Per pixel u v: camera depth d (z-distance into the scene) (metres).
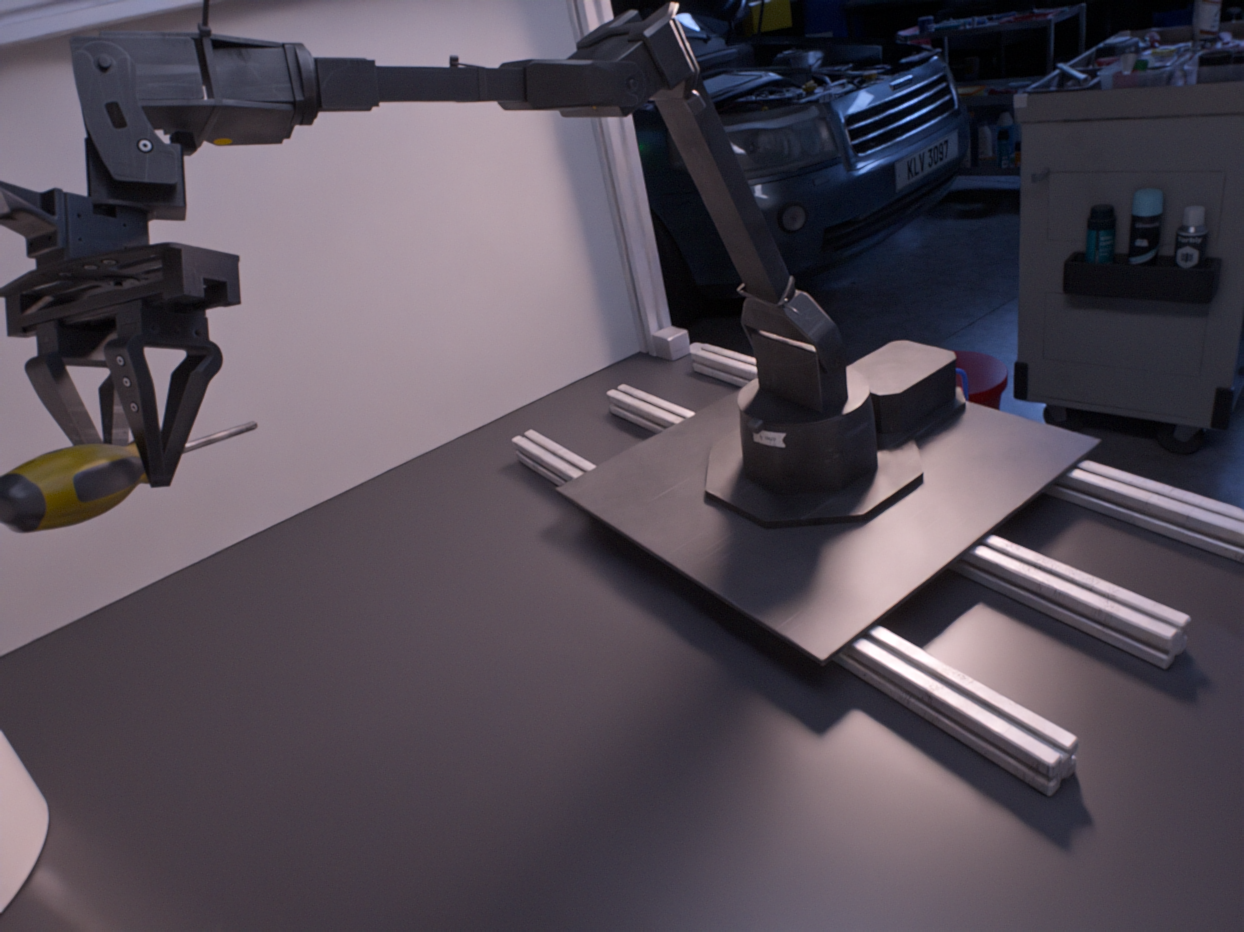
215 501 0.968
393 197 0.986
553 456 0.965
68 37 0.762
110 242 0.414
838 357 0.727
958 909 0.460
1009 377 2.734
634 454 0.917
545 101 0.531
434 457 1.092
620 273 1.207
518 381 1.160
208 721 0.725
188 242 0.874
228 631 0.839
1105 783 0.507
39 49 0.752
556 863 0.538
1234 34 2.335
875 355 0.889
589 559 0.825
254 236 0.910
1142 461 2.197
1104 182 1.923
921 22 4.197
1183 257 1.824
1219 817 0.473
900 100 3.165
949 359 0.847
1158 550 0.675
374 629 0.795
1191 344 1.967
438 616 0.793
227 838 0.607
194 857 0.597
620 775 0.589
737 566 0.711
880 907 0.471
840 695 0.613
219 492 0.968
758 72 3.854
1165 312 1.972
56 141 0.781
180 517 0.950
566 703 0.661
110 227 0.414
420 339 1.059
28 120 0.763
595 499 0.851
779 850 0.515
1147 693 0.558
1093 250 1.943
